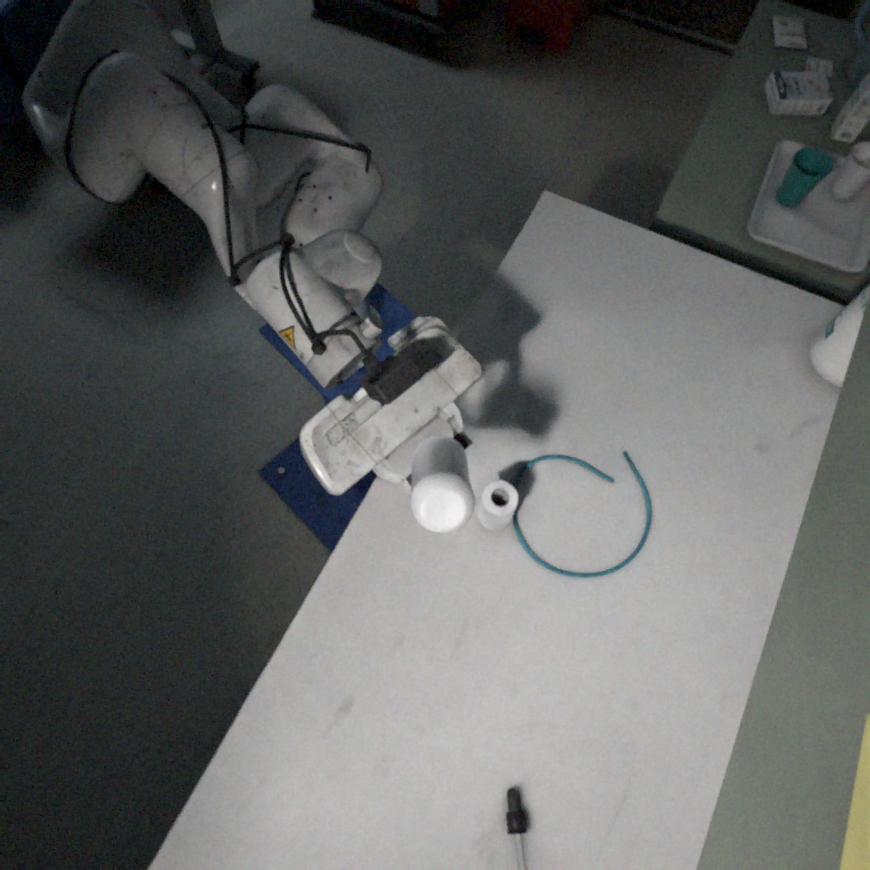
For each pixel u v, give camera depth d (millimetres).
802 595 230
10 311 2014
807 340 924
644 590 785
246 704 734
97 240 2123
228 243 648
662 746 717
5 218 2159
